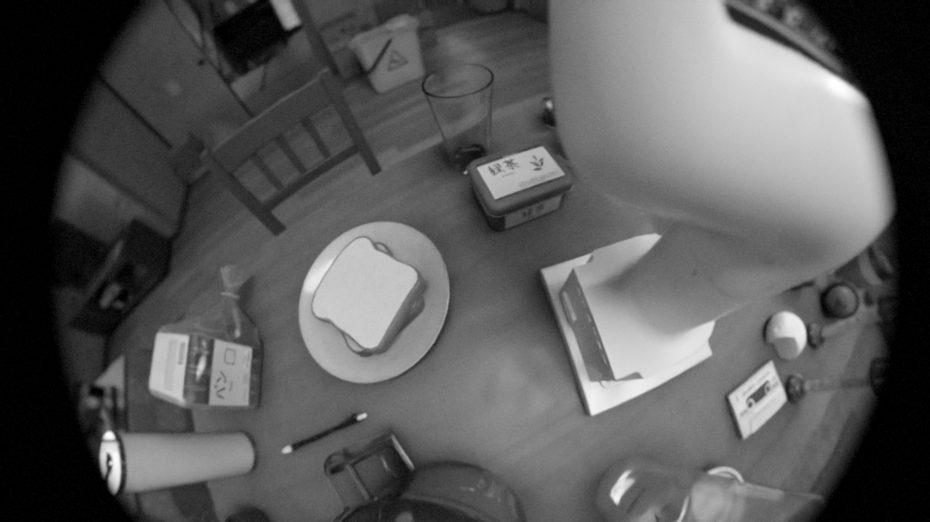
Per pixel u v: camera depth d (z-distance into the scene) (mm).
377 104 1723
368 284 303
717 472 191
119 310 1206
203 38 2364
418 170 431
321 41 1770
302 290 335
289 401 298
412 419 281
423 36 1956
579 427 259
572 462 243
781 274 84
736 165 53
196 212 1594
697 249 126
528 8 2200
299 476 255
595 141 72
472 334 316
